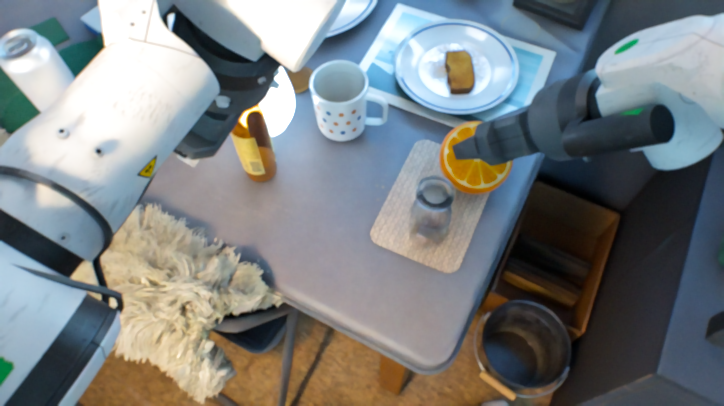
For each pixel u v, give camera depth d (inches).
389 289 27.34
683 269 33.13
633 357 35.54
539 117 22.40
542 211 61.50
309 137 32.06
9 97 33.66
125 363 54.56
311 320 56.49
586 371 44.67
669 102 18.34
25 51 26.82
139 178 11.74
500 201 29.75
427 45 34.81
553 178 60.01
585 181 57.75
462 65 33.50
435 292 27.23
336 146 31.71
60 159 10.47
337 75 30.92
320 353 54.80
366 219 29.31
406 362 26.56
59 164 10.44
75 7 37.83
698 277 32.78
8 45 27.06
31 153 10.41
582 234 60.74
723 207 35.11
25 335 8.90
